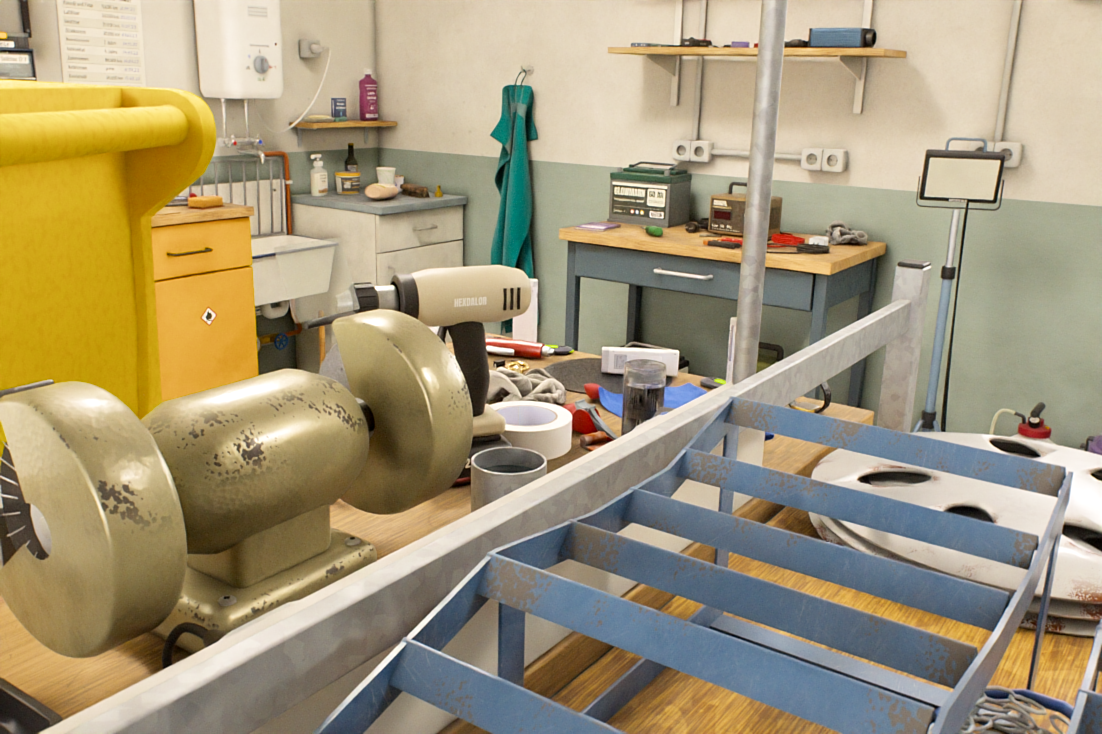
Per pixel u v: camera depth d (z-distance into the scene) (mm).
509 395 1347
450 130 4241
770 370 949
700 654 484
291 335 4177
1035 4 2923
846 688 449
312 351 4246
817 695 453
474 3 4036
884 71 3198
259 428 769
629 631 504
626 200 3563
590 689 759
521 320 1693
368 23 4317
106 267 1851
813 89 3337
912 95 3165
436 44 4188
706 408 833
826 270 2912
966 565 882
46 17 3214
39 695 735
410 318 919
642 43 3427
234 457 744
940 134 3142
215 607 764
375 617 532
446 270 1079
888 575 587
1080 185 2954
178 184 1895
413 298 1051
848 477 1054
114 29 3398
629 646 500
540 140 3994
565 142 3929
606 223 3511
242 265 3396
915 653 506
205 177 3794
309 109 4139
